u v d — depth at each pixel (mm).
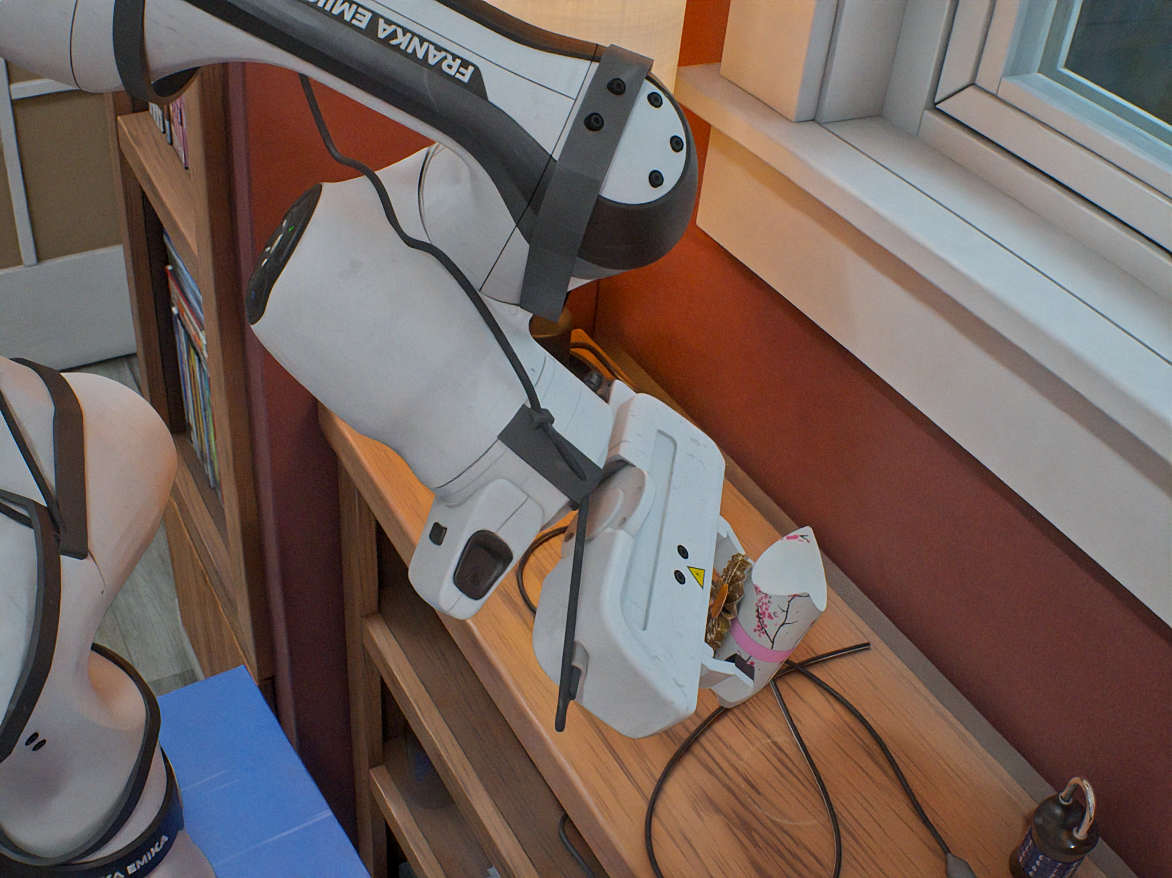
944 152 788
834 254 798
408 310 544
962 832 728
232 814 887
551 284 556
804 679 817
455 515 589
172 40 490
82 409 624
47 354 2284
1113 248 690
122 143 1226
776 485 955
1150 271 671
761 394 942
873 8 768
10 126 2002
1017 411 692
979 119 759
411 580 618
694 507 664
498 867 970
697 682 586
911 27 783
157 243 1334
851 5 758
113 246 2246
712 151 886
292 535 1102
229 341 1012
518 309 604
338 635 1209
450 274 571
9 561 552
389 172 584
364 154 917
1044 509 691
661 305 1036
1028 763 777
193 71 565
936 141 791
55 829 664
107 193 2181
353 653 1198
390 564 1154
